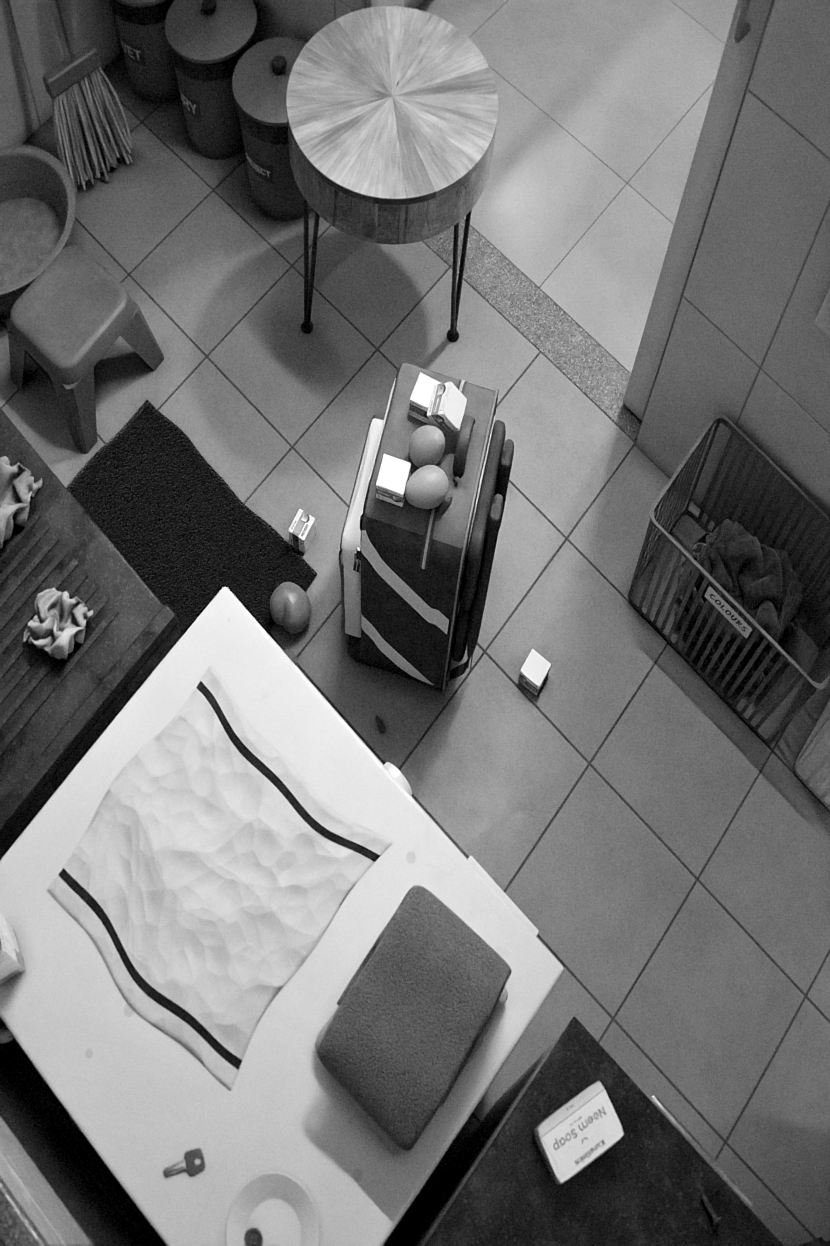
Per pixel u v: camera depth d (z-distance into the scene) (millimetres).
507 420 2546
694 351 2201
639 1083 2060
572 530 2458
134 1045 1230
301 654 2326
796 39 1595
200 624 1411
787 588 2228
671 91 2947
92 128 2628
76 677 1416
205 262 2663
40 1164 1278
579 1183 1184
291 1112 1215
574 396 2578
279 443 2497
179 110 2834
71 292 2376
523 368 2598
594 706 2318
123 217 2702
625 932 2159
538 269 2702
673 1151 1199
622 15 3044
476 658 2342
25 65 2639
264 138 2483
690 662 2351
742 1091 2061
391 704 2298
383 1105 1154
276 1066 1232
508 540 2441
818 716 2334
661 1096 2053
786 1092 2062
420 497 1842
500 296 2667
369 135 2152
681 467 2174
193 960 1267
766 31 1627
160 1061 1226
